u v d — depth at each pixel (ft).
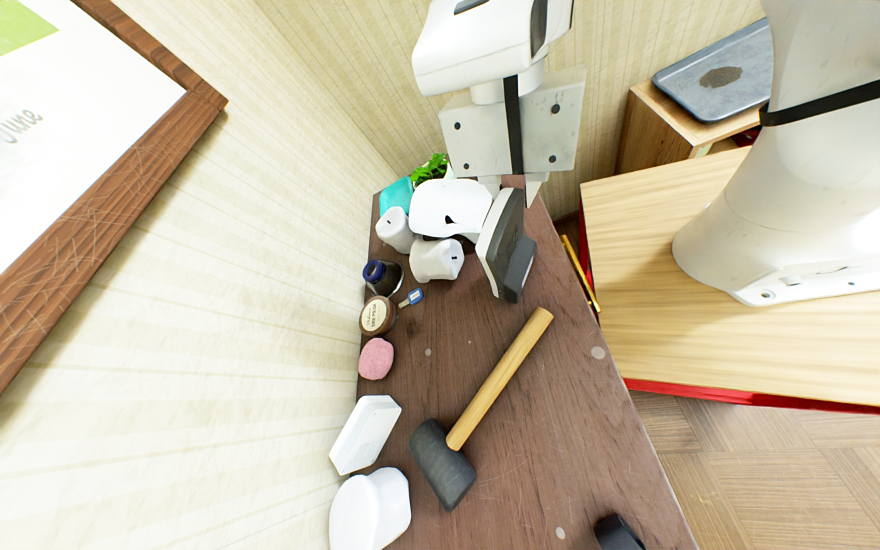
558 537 0.743
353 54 1.875
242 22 1.450
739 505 2.077
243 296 0.994
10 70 0.633
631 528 0.684
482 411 0.917
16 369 0.506
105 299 0.679
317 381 1.167
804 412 2.120
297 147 1.536
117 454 0.619
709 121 1.767
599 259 1.523
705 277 1.208
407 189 1.933
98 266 0.644
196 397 0.780
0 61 0.624
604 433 0.794
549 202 3.535
